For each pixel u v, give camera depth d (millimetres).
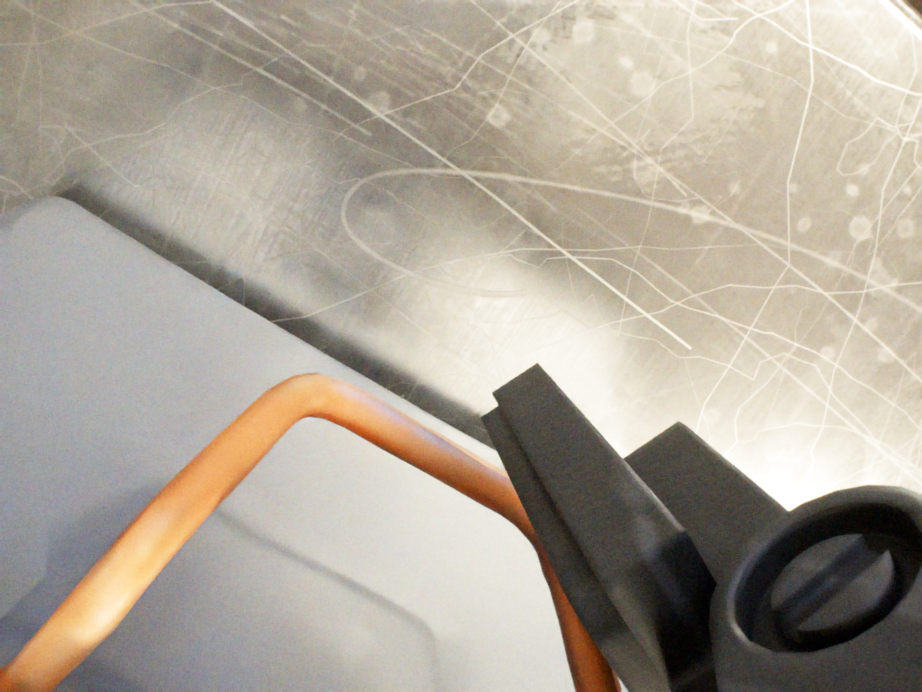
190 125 166
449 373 190
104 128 166
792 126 161
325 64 160
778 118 160
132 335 145
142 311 153
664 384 189
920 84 154
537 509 55
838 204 168
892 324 179
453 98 162
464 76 160
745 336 183
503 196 171
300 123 165
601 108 161
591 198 170
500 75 159
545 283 179
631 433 195
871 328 180
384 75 160
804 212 169
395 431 87
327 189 171
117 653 85
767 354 184
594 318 182
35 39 157
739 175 166
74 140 168
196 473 65
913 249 171
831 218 169
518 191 170
